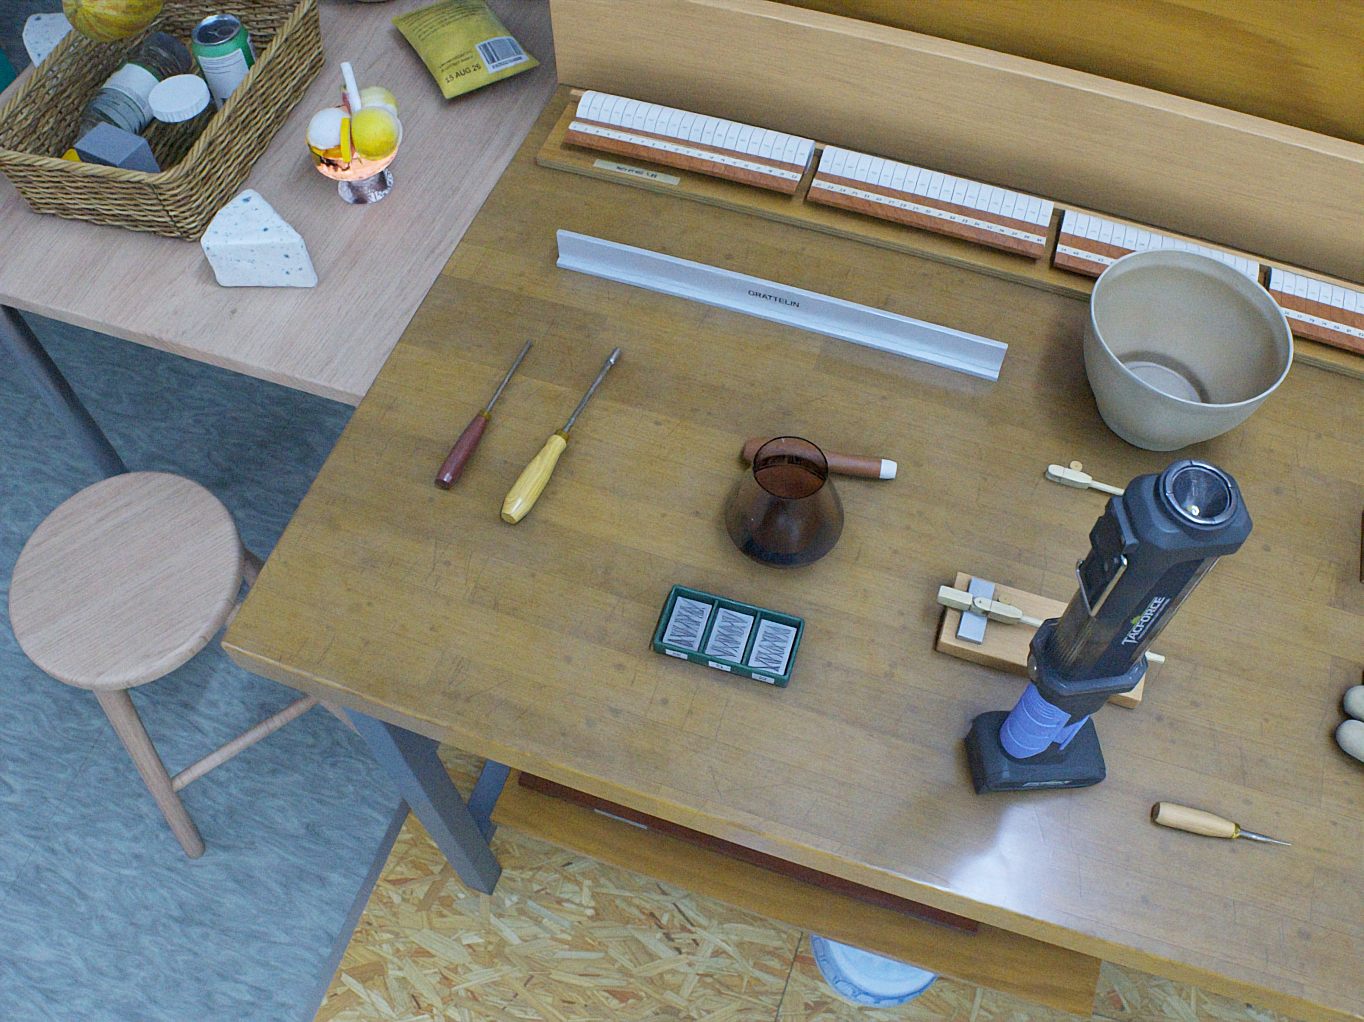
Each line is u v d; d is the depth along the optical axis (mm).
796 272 1031
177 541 1362
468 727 813
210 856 1610
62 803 1649
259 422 2005
